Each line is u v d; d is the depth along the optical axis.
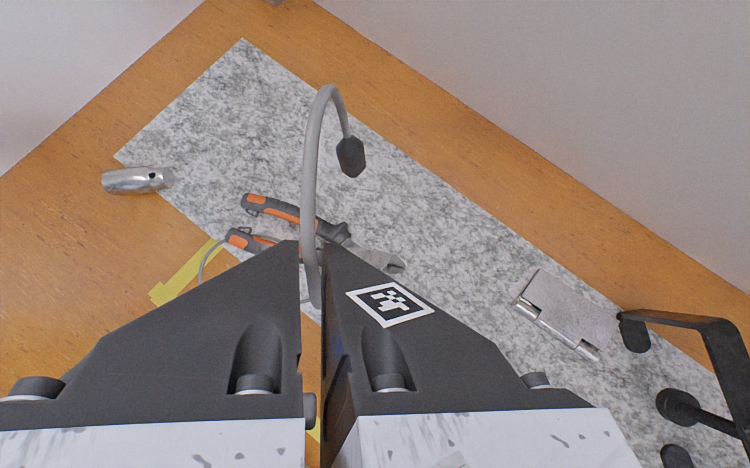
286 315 0.076
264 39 0.494
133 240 0.441
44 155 0.462
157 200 0.451
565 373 0.408
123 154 0.459
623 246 0.438
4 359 0.415
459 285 0.427
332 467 0.068
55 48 0.407
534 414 0.061
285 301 0.081
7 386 0.410
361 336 0.074
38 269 0.435
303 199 0.099
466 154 0.461
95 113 0.473
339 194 0.448
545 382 0.070
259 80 0.478
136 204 0.450
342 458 0.061
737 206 0.330
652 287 0.429
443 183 0.451
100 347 0.060
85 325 0.422
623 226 0.443
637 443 0.394
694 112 0.282
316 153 0.100
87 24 0.414
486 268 0.431
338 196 0.448
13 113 0.419
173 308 0.072
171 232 0.443
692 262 0.434
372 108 0.474
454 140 0.465
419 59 0.457
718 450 0.393
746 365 0.299
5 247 0.440
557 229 0.443
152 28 0.475
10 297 0.428
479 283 0.427
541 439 0.058
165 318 0.069
